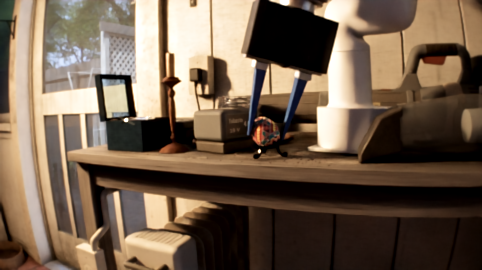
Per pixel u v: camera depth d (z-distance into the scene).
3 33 1.698
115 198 1.386
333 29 0.497
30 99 1.578
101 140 1.402
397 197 0.437
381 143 0.456
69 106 1.451
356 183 0.433
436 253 0.792
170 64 0.622
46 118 1.573
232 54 0.984
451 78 0.738
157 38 1.060
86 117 1.423
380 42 0.808
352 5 0.529
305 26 0.488
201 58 0.984
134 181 0.632
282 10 0.476
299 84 0.525
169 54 0.620
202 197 0.570
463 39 0.707
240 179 0.536
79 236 1.569
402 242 0.835
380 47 0.810
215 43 1.003
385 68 0.811
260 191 0.524
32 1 1.513
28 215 1.567
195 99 1.054
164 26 1.073
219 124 0.587
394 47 0.794
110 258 0.723
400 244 0.837
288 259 0.984
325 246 0.931
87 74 1.400
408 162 0.457
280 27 0.482
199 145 0.632
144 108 1.112
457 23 0.708
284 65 0.513
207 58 0.976
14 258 1.490
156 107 1.090
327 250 0.930
